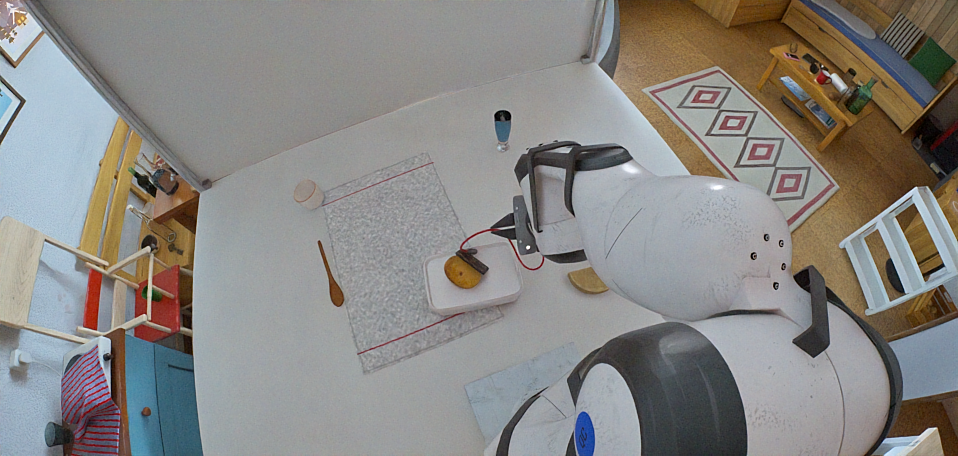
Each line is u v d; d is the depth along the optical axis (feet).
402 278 3.004
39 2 1.298
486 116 3.917
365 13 2.922
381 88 3.715
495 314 2.821
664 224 0.664
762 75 8.735
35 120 2.958
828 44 9.107
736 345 0.422
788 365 0.381
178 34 2.245
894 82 7.279
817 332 0.386
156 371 3.271
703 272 0.572
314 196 3.256
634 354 0.449
